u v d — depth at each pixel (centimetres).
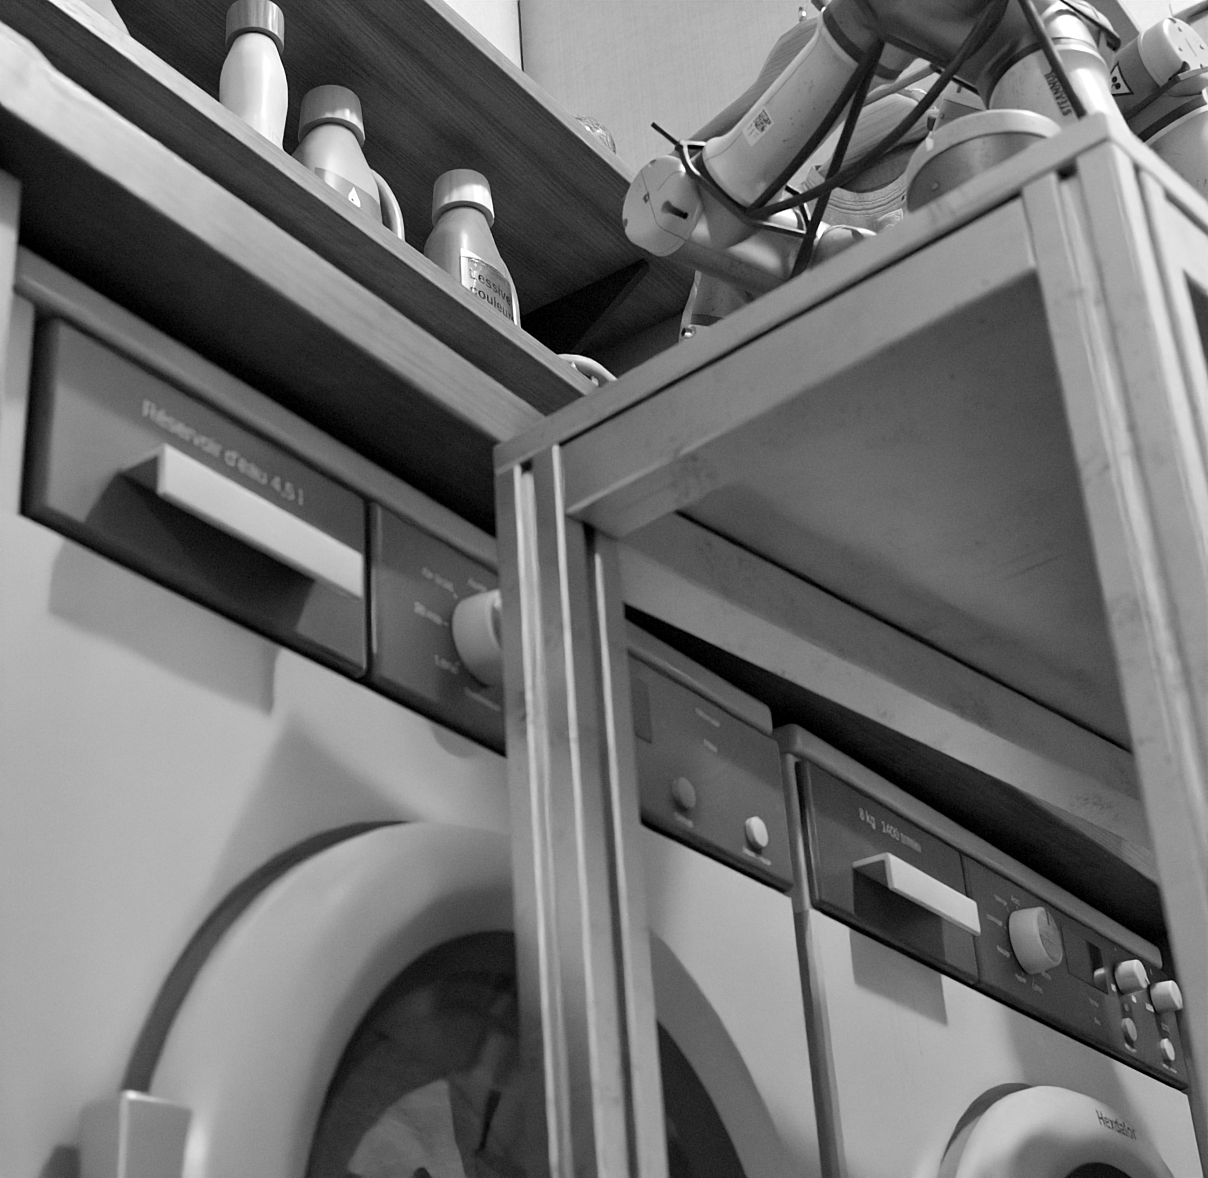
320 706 93.5
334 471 100.2
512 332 185.7
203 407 92.9
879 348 84.6
